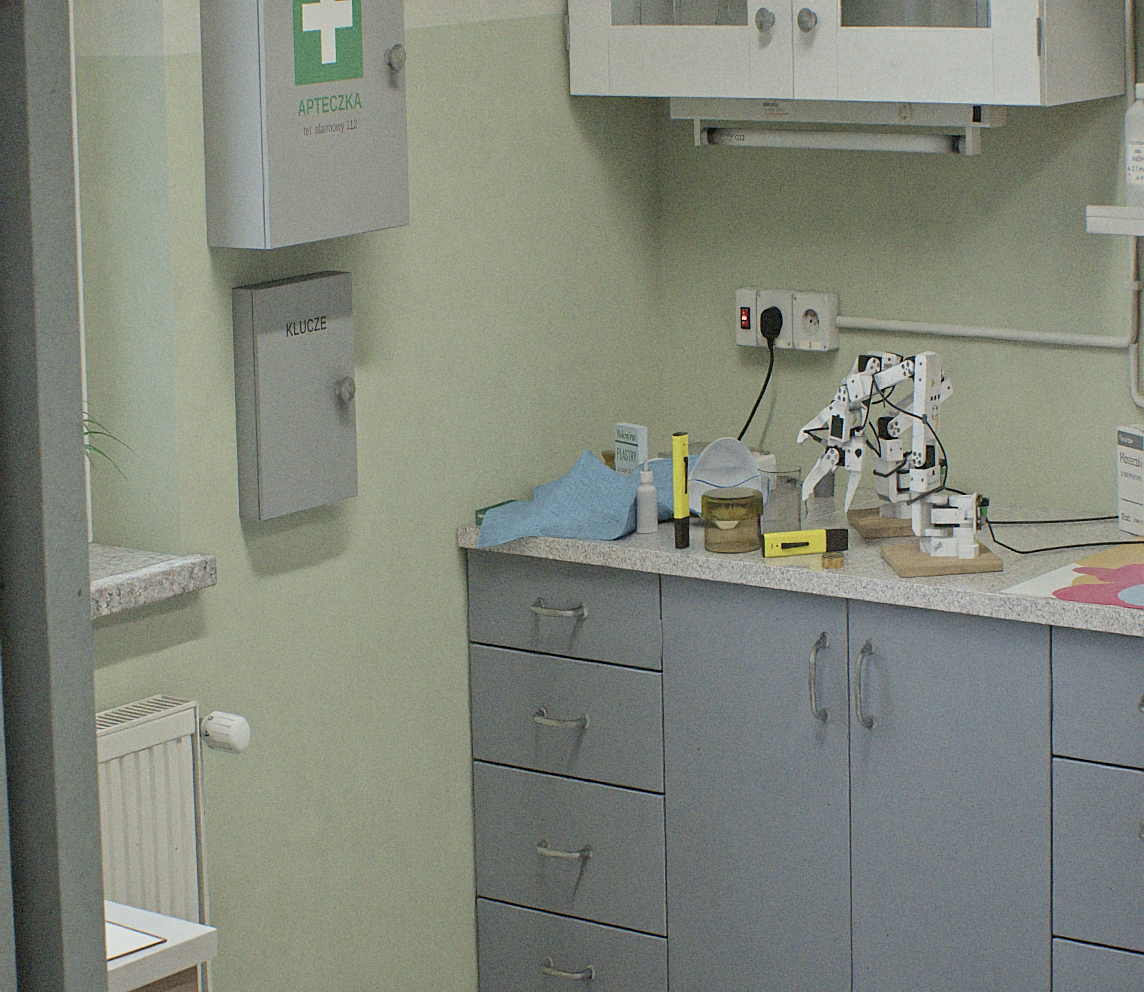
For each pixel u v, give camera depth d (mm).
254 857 5672
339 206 5535
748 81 5942
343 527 5808
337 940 5852
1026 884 5353
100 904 2472
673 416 6513
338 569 5803
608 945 5937
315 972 5810
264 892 5696
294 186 5446
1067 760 5280
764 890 5698
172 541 5507
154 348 5487
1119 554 5558
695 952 5810
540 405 6222
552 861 6001
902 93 5735
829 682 5565
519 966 6079
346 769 5847
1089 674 5236
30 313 2404
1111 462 5889
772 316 6256
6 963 2414
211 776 5578
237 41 5409
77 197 5560
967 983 5447
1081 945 5297
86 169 5549
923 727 5452
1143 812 5198
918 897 5493
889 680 5486
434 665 6021
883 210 6146
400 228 5884
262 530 5646
